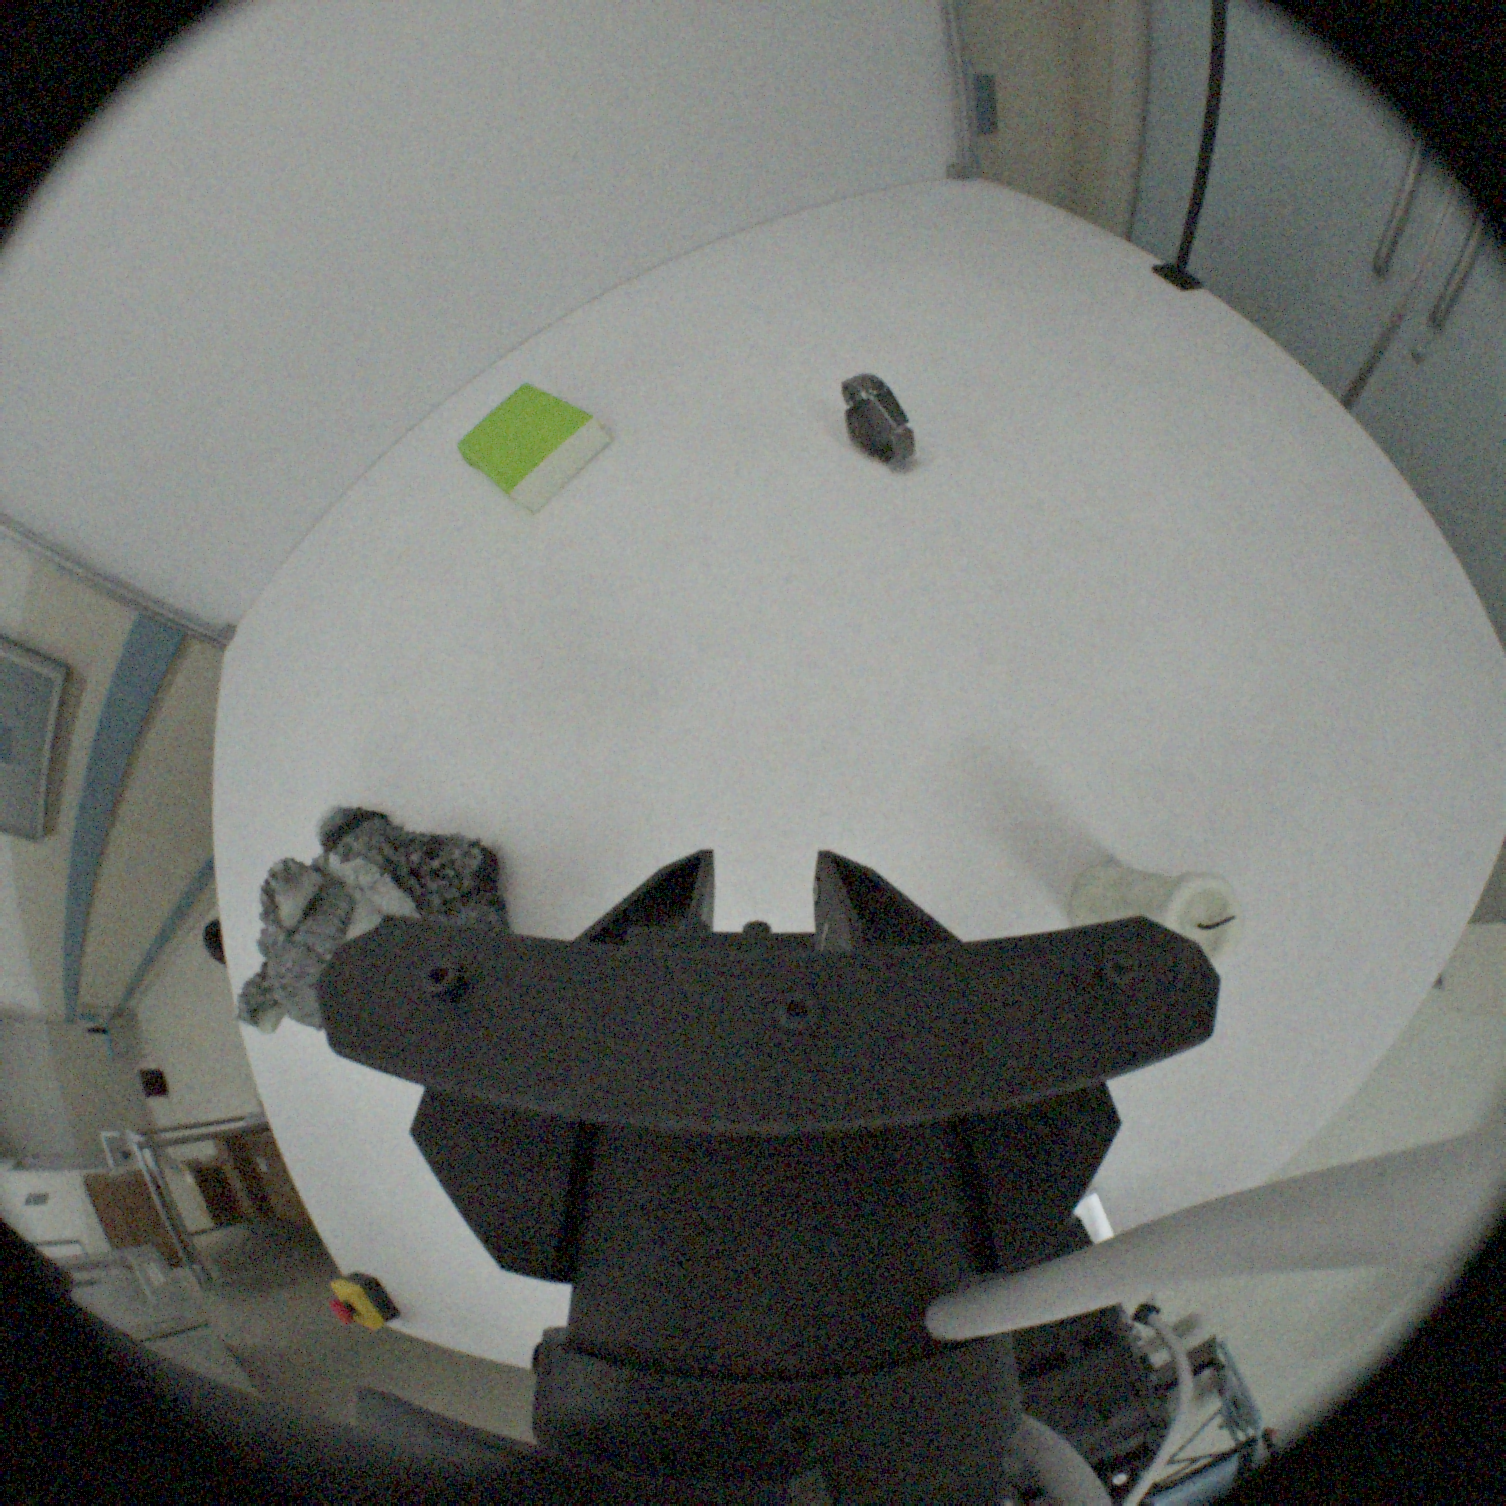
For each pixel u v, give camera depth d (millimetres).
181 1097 1599
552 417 446
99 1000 1615
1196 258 510
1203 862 238
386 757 437
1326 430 254
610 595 406
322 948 183
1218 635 267
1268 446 278
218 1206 650
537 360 577
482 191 364
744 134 409
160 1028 1841
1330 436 252
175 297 198
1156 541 296
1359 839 191
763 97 351
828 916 102
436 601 474
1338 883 192
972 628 320
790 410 414
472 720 413
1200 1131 181
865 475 374
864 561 354
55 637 404
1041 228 431
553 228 465
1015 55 280
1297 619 245
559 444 426
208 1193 652
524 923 349
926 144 458
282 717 532
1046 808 279
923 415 377
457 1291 261
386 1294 265
